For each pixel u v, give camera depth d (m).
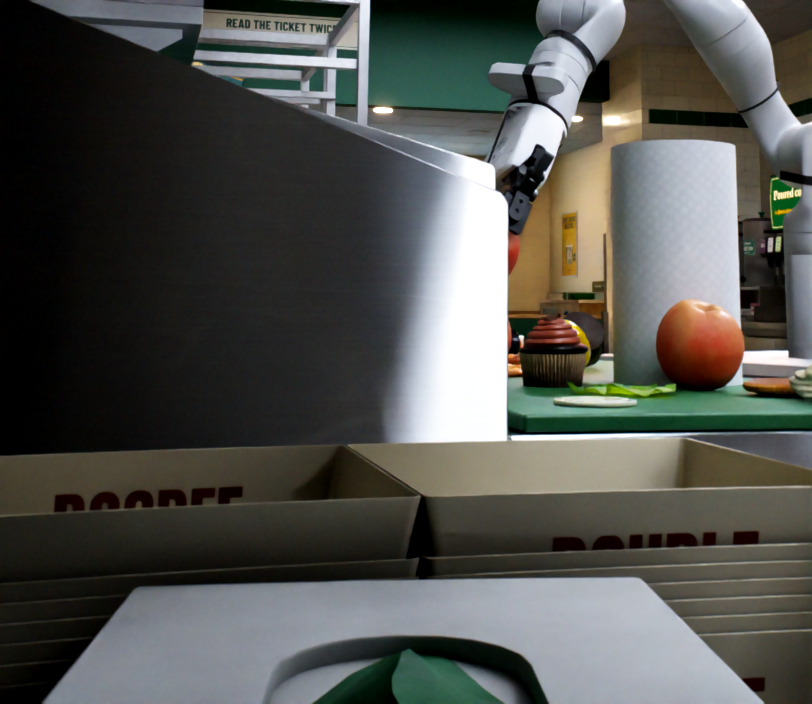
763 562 0.367
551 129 1.396
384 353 0.851
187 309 0.822
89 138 0.823
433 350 0.859
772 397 1.069
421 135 13.483
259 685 0.235
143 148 0.831
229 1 6.778
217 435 0.816
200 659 0.252
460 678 0.245
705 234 1.223
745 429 0.914
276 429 0.825
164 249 0.824
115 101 0.831
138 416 0.805
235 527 0.332
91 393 0.800
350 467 0.446
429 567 0.343
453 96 7.019
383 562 0.339
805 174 1.799
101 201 0.819
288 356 0.834
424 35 7.030
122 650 0.259
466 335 0.867
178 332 0.819
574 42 1.480
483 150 14.746
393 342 0.853
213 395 0.819
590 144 14.132
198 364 0.819
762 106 1.846
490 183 0.922
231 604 0.297
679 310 1.156
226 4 6.772
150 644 0.263
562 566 0.352
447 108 6.999
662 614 0.289
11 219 0.804
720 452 0.474
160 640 0.266
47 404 0.793
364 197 0.863
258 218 0.843
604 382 1.249
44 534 0.320
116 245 0.817
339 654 0.264
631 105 8.832
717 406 0.962
